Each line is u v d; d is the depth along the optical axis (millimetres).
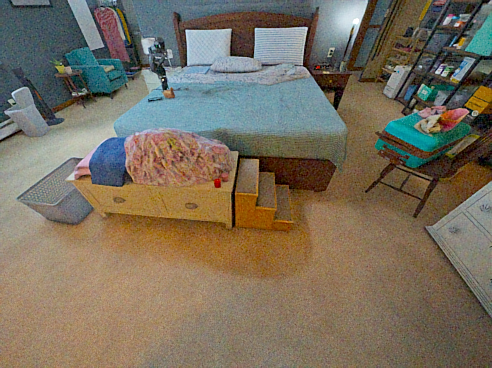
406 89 3289
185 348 1000
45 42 3151
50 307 1156
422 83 2676
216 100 1841
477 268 1141
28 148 2515
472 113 2065
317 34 2621
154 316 1108
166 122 1514
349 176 1944
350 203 1685
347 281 1217
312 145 1429
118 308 1142
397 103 3270
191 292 1195
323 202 1702
